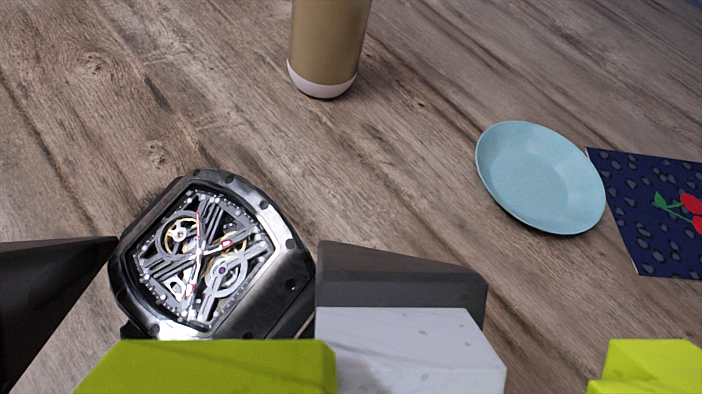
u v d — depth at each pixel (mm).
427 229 310
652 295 317
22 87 310
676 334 301
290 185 308
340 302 58
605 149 402
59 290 89
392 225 306
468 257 303
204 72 356
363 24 309
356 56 333
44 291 84
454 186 339
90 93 320
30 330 79
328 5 283
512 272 304
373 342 50
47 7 363
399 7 476
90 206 268
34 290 81
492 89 423
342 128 351
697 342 301
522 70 453
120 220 267
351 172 326
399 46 433
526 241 322
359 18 299
